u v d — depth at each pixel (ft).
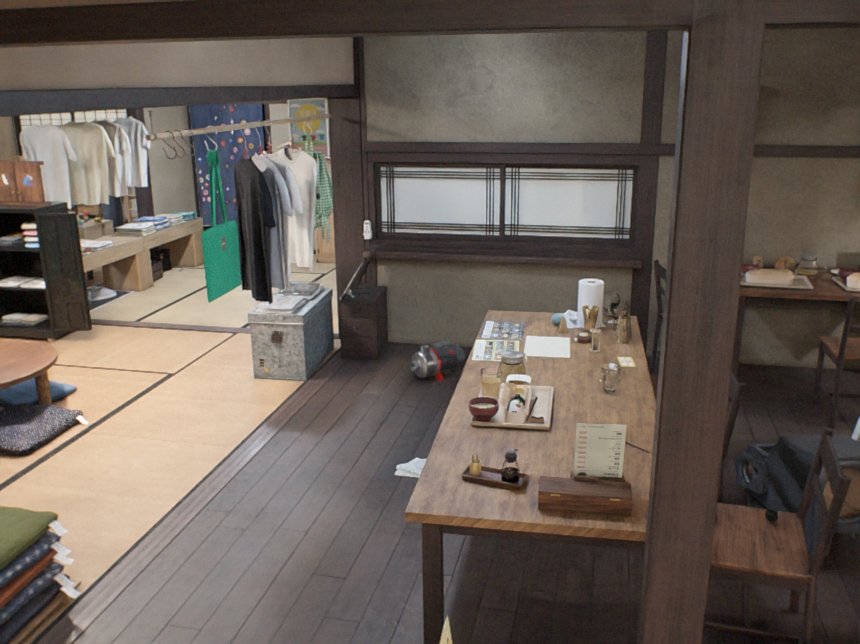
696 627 5.597
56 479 12.892
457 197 18.397
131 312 22.427
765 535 8.798
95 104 8.953
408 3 4.829
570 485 7.760
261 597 9.877
